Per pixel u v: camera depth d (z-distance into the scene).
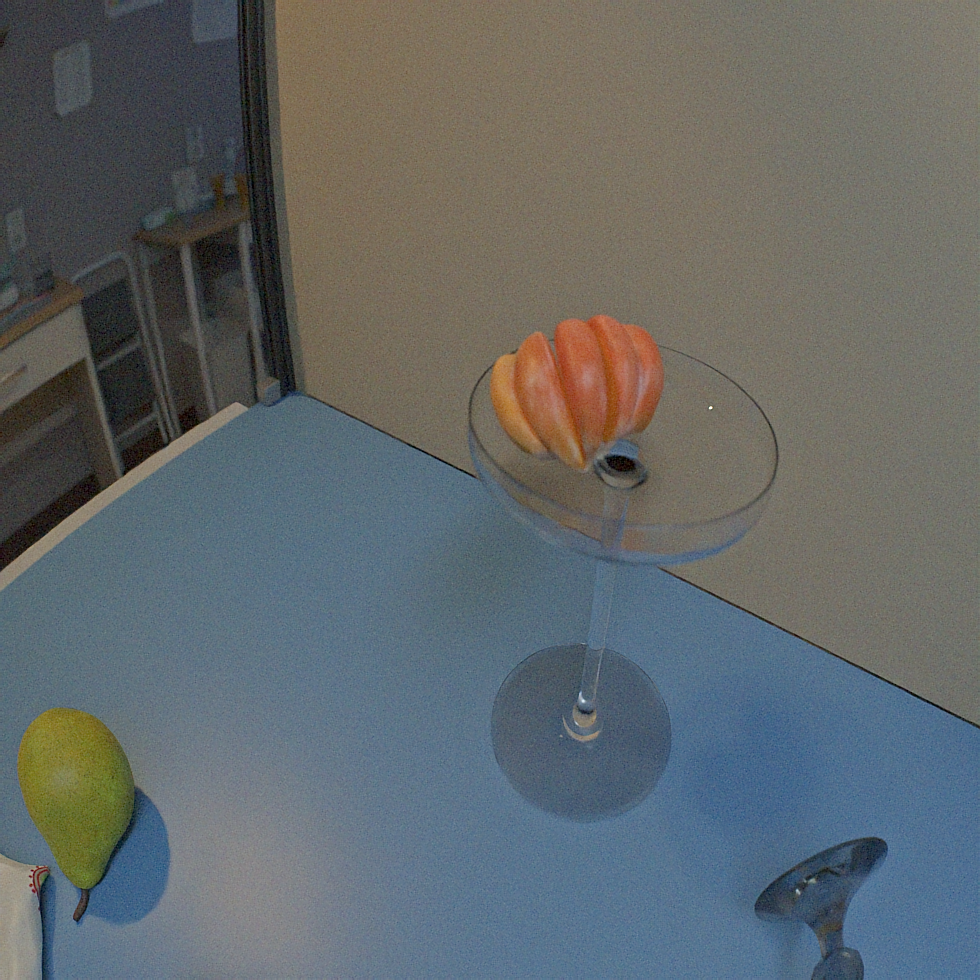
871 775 0.253
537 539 0.410
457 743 0.291
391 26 0.335
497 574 0.385
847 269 0.236
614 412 0.196
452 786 0.272
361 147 0.397
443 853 0.245
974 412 0.212
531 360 0.199
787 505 0.309
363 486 0.456
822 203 0.231
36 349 1.125
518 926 0.219
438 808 0.263
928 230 0.198
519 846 0.248
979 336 0.197
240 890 0.221
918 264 0.209
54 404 1.550
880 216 0.213
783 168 0.237
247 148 0.450
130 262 1.676
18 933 0.149
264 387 0.546
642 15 0.244
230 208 1.717
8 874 0.170
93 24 1.195
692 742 0.286
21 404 1.429
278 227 0.496
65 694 0.288
